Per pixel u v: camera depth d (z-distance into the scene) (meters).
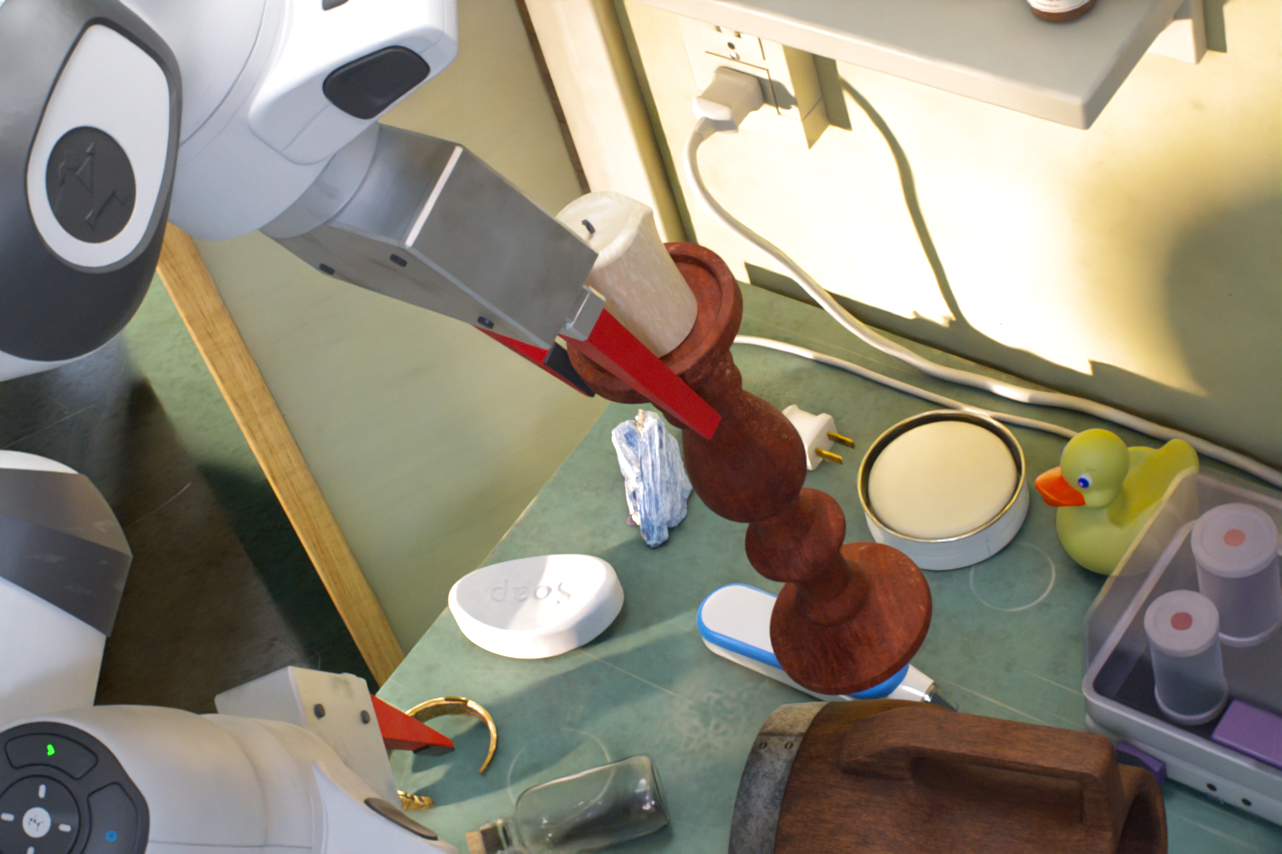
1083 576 1.339
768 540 1.098
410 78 0.805
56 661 0.970
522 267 0.860
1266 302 1.286
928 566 1.362
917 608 1.140
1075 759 1.082
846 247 1.475
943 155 1.357
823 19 1.103
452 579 1.770
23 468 0.980
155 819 0.896
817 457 1.427
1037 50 1.058
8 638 0.958
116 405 1.548
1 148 0.701
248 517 1.649
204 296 1.513
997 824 1.116
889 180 1.402
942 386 1.447
